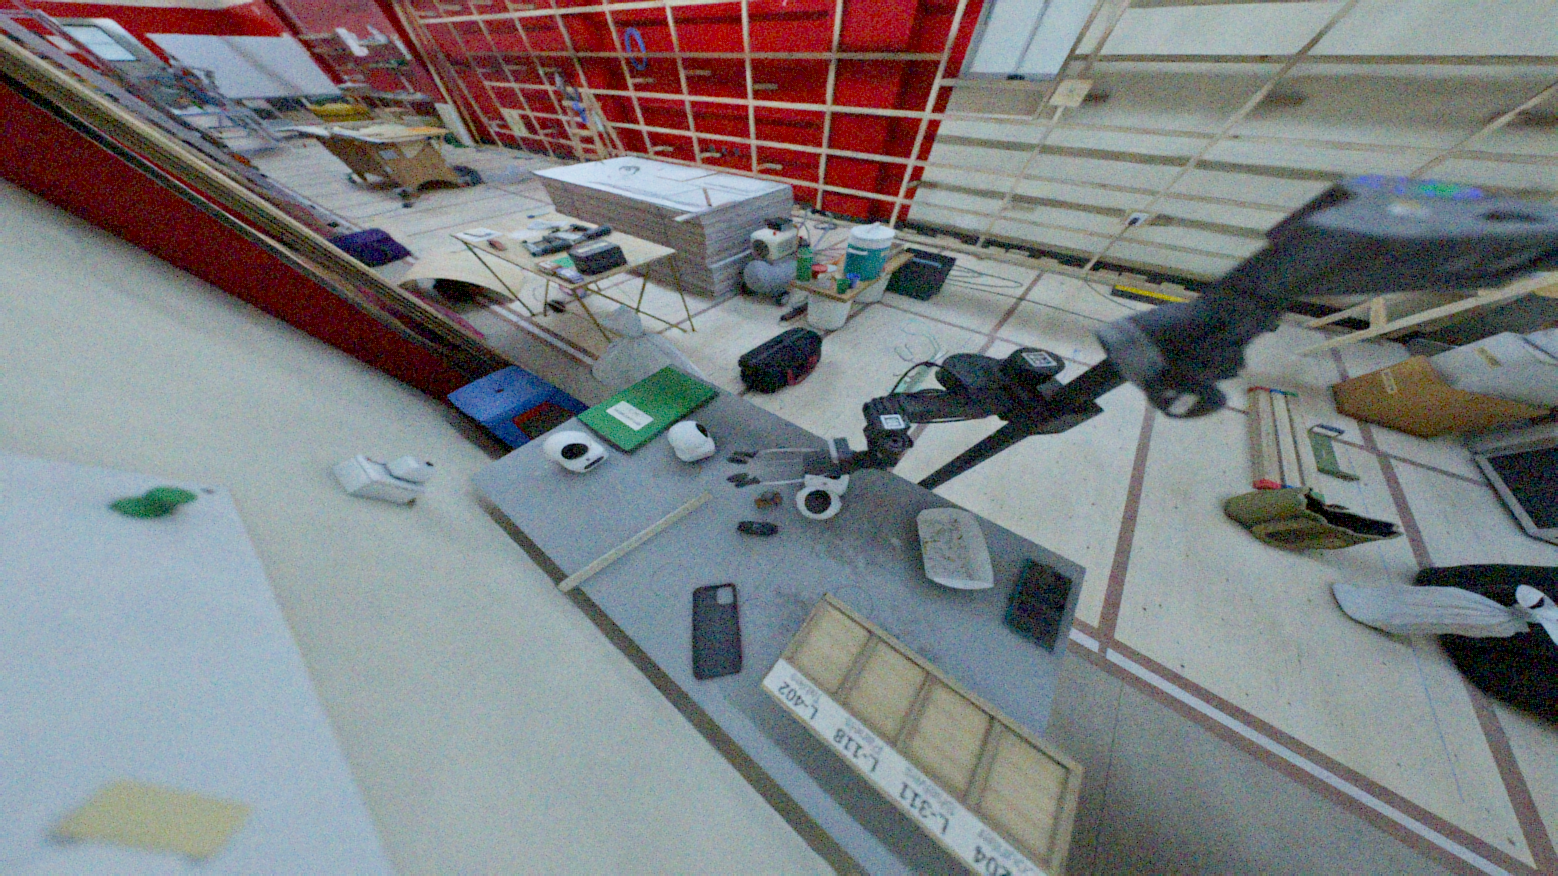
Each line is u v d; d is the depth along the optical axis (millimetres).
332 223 3538
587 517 678
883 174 3249
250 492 362
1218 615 1124
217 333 677
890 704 445
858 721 428
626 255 1644
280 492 391
